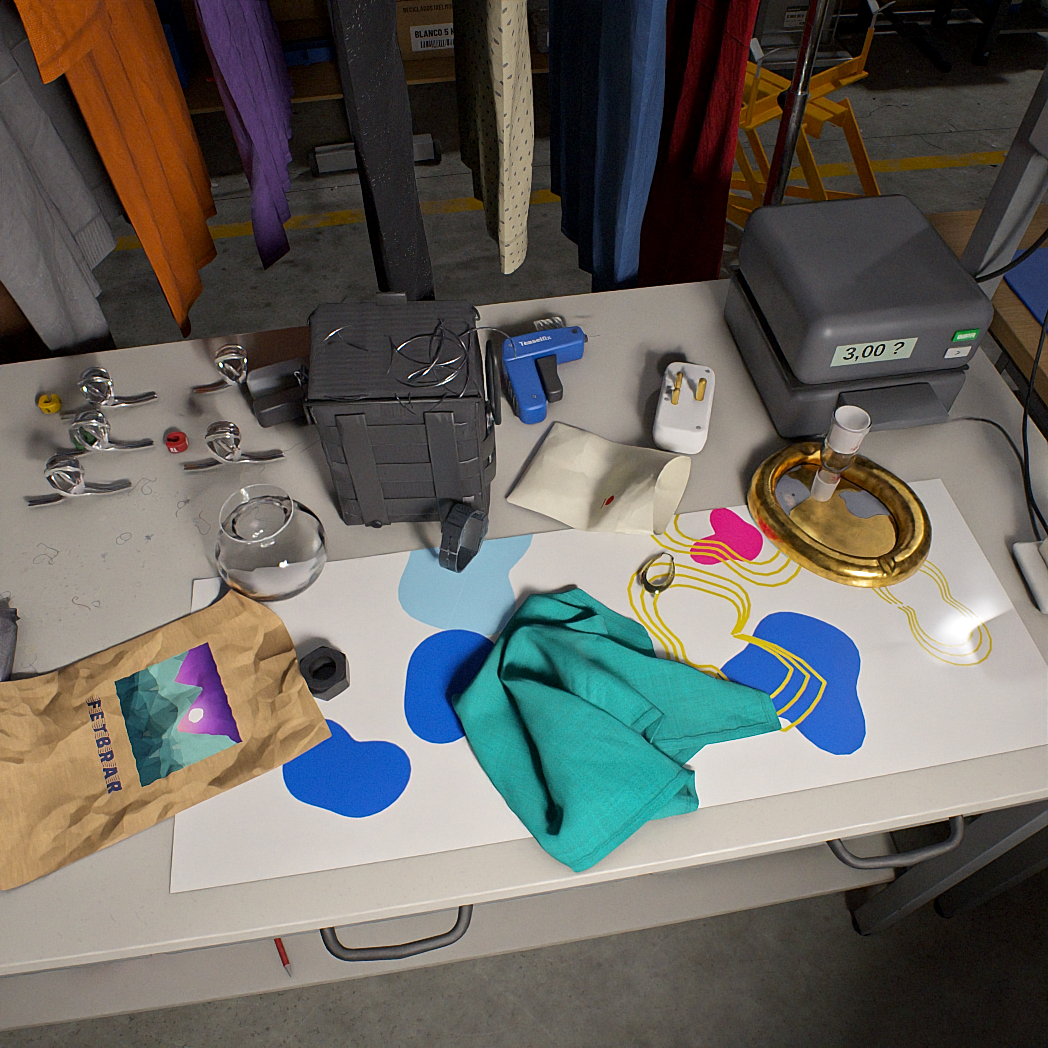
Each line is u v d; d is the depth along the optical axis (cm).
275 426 94.5
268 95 112.1
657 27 84.8
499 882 65.2
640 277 158.9
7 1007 117.5
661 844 66.8
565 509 86.2
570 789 65.9
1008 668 75.4
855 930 144.7
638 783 67.1
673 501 87.4
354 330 72.0
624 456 89.7
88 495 87.8
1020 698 73.6
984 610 79.1
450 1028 136.8
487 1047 135.1
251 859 66.2
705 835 67.2
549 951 143.7
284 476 90.1
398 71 91.8
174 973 120.4
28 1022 116.3
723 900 125.9
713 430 93.4
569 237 133.8
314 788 69.7
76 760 71.2
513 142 98.6
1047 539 79.7
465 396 71.8
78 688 75.2
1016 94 322.5
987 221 97.4
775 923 145.8
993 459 90.5
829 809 68.2
